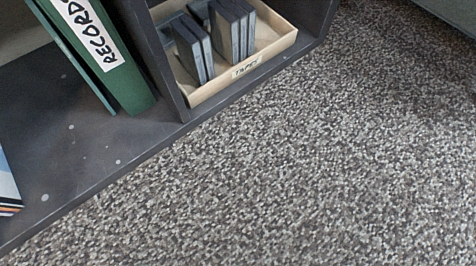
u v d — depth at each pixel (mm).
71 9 264
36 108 466
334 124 480
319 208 411
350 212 408
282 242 388
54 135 441
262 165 445
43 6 246
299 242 388
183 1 563
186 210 411
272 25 549
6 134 442
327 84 523
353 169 440
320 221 402
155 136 438
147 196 421
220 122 484
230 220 404
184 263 376
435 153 452
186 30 392
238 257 379
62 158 421
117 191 425
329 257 378
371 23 603
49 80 495
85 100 473
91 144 432
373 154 452
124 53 346
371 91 514
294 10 549
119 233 395
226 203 416
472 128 474
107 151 426
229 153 455
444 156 450
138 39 309
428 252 380
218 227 399
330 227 398
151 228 399
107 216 407
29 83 492
